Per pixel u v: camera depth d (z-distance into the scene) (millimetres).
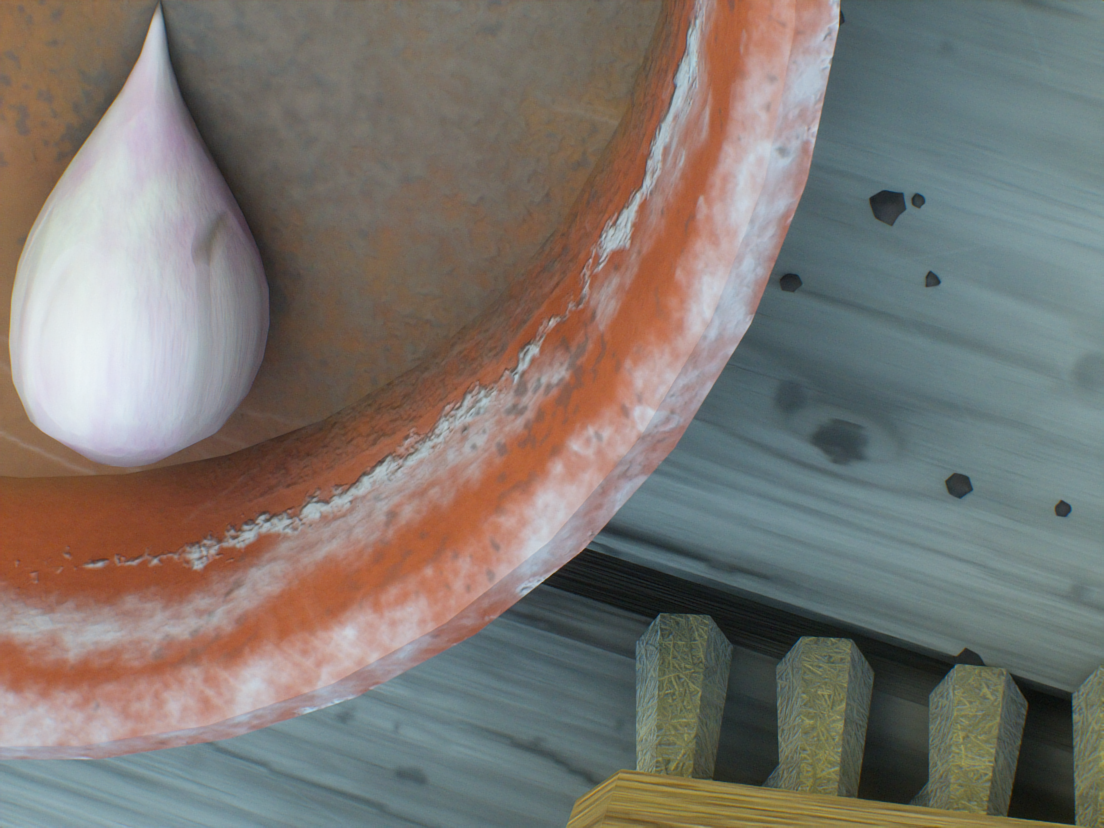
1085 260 282
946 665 318
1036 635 301
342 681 283
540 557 272
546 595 314
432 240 288
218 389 284
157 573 298
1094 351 286
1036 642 302
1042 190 280
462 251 288
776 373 294
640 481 268
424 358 294
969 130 279
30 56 288
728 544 304
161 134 282
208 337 281
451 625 277
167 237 280
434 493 283
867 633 307
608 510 270
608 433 266
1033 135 278
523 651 315
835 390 294
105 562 301
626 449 265
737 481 300
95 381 279
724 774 317
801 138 250
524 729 319
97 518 305
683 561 306
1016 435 292
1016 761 297
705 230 256
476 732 321
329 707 323
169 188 281
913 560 300
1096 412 289
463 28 278
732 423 298
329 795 329
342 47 281
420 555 280
